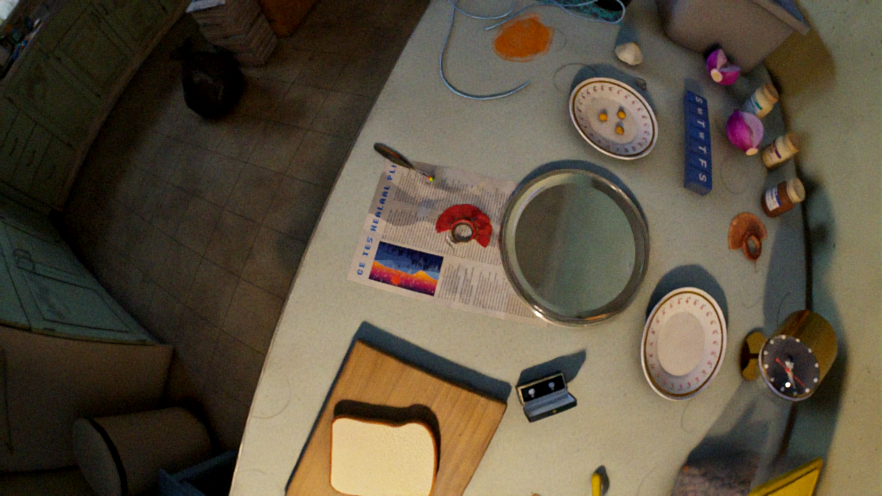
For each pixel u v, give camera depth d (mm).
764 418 250
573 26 514
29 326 359
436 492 259
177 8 1807
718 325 306
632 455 269
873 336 146
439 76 473
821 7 295
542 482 268
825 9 284
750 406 264
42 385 352
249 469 274
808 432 196
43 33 774
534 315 344
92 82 1292
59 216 1256
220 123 1397
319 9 1680
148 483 471
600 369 315
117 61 1442
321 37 1574
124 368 725
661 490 241
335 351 336
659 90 458
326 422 291
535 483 269
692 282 343
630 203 379
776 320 305
